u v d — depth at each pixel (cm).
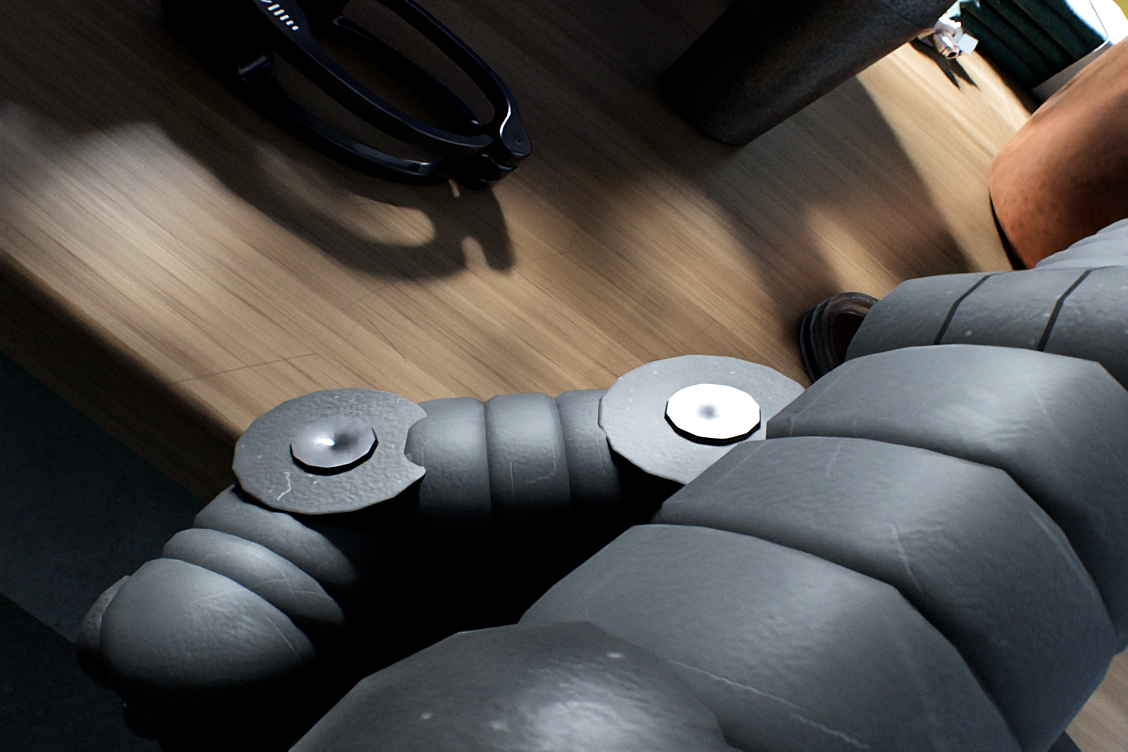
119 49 14.3
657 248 19.6
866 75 33.2
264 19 13.8
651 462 5.7
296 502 5.5
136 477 69.2
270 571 5.1
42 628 78.4
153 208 13.2
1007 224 31.4
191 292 12.9
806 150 26.4
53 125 12.8
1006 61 47.2
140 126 13.8
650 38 24.8
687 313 19.0
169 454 13.5
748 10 20.5
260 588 5.0
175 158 13.9
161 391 12.0
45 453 65.8
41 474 64.8
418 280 15.5
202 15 14.5
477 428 6.0
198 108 14.6
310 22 16.7
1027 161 30.7
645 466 5.6
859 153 28.6
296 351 13.4
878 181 28.2
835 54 20.1
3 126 12.3
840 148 27.9
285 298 13.8
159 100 14.2
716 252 20.8
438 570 5.8
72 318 11.7
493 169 16.7
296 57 14.1
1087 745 19.6
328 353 13.7
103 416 13.5
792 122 26.9
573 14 23.1
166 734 5.8
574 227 18.5
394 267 15.3
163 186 13.5
